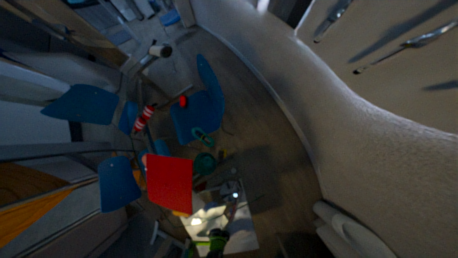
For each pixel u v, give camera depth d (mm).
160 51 506
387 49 258
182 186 351
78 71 643
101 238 967
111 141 1423
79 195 1302
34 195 406
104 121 714
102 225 988
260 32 689
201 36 1555
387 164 408
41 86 1548
